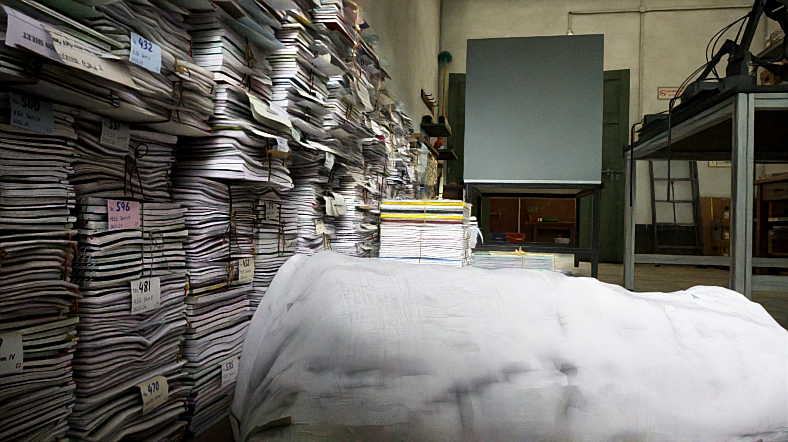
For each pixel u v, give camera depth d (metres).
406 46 4.568
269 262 1.223
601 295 0.832
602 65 4.109
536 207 8.645
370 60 1.795
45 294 0.618
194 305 0.961
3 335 0.579
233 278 1.097
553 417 0.725
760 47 6.059
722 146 3.053
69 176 0.748
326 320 0.724
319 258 0.836
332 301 0.734
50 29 0.536
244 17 0.960
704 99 2.183
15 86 0.574
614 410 0.763
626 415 0.773
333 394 0.729
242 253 1.139
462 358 0.725
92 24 0.695
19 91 0.594
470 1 6.626
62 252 0.655
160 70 0.766
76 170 0.718
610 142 6.211
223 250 1.033
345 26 1.496
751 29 2.253
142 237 0.809
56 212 0.651
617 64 6.318
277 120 1.019
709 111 2.116
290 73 1.179
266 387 0.754
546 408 0.721
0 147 0.576
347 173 1.680
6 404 0.579
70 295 0.654
